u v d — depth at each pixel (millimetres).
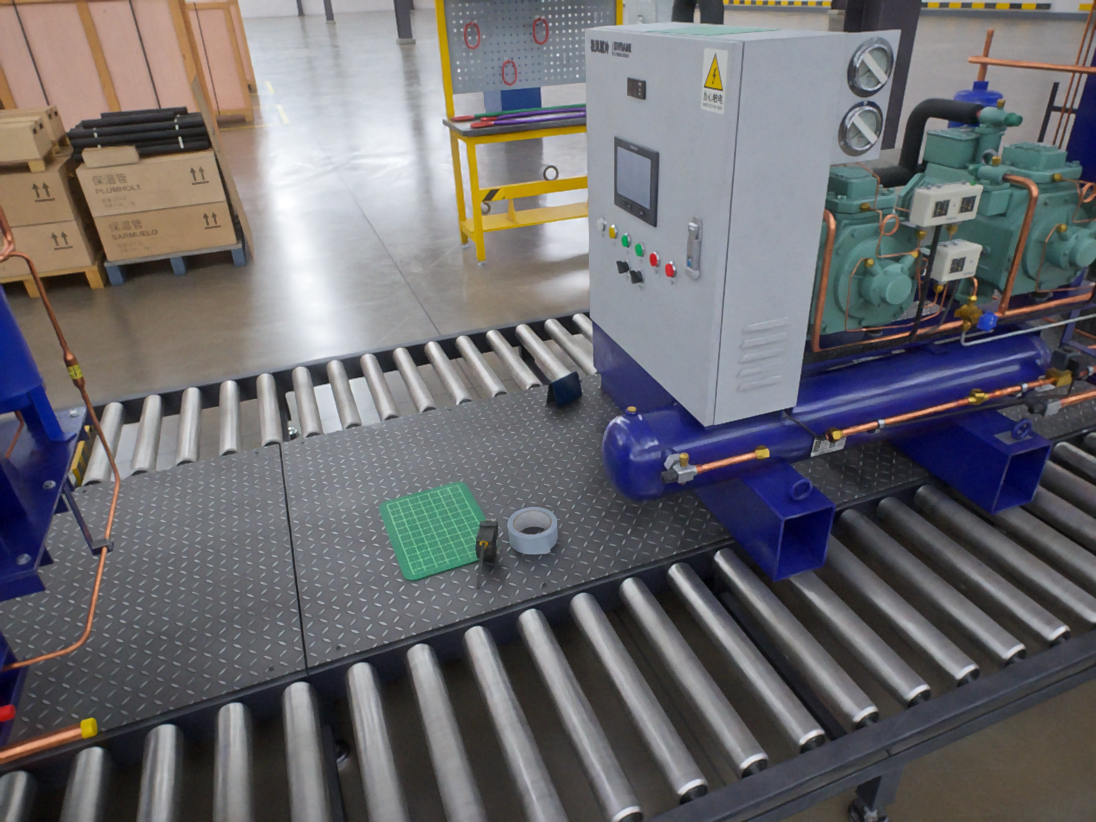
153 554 1657
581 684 1630
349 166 6512
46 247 3833
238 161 6903
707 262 1306
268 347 3247
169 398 2363
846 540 2005
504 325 2706
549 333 2675
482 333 2666
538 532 1671
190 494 1851
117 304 3779
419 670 1346
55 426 1413
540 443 1992
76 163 4103
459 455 1957
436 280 3903
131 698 1317
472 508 1752
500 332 2691
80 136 3870
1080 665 1390
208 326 3480
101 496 1858
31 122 3657
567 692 1290
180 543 1686
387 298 3704
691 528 1662
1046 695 1335
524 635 1427
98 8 4577
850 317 1543
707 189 1257
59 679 1361
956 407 1592
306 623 1457
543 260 4115
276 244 4574
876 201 1454
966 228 1706
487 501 1778
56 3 4493
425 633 1432
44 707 1308
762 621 1450
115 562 1638
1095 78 1710
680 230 1376
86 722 1040
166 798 1155
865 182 1446
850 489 1763
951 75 10213
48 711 1300
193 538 1700
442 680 1340
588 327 2649
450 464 1922
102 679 1357
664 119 1348
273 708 1362
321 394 2849
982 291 1742
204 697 1313
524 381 2320
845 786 1203
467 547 1631
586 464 1897
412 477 1877
